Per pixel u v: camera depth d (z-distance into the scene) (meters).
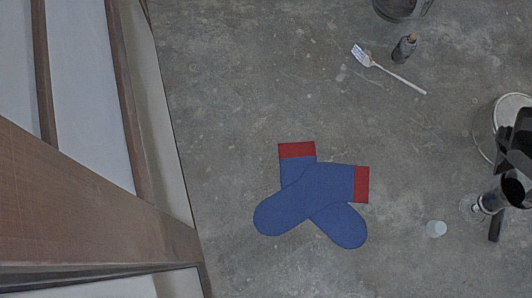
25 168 0.294
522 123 0.426
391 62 0.922
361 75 0.911
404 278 0.807
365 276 0.807
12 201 0.263
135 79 0.960
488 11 0.966
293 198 0.837
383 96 0.901
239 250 0.814
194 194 0.839
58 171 0.358
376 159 0.866
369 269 0.810
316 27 0.938
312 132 0.877
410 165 0.864
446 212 0.841
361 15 0.950
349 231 0.825
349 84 0.905
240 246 0.816
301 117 0.884
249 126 0.876
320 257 0.814
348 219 0.831
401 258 0.817
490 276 0.810
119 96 0.759
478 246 0.825
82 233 0.379
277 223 0.827
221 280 0.799
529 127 0.417
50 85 0.394
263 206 0.834
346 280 0.804
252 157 0.860
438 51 0.933
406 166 0.863
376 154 0.868
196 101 0.887
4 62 1.605
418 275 0.809
